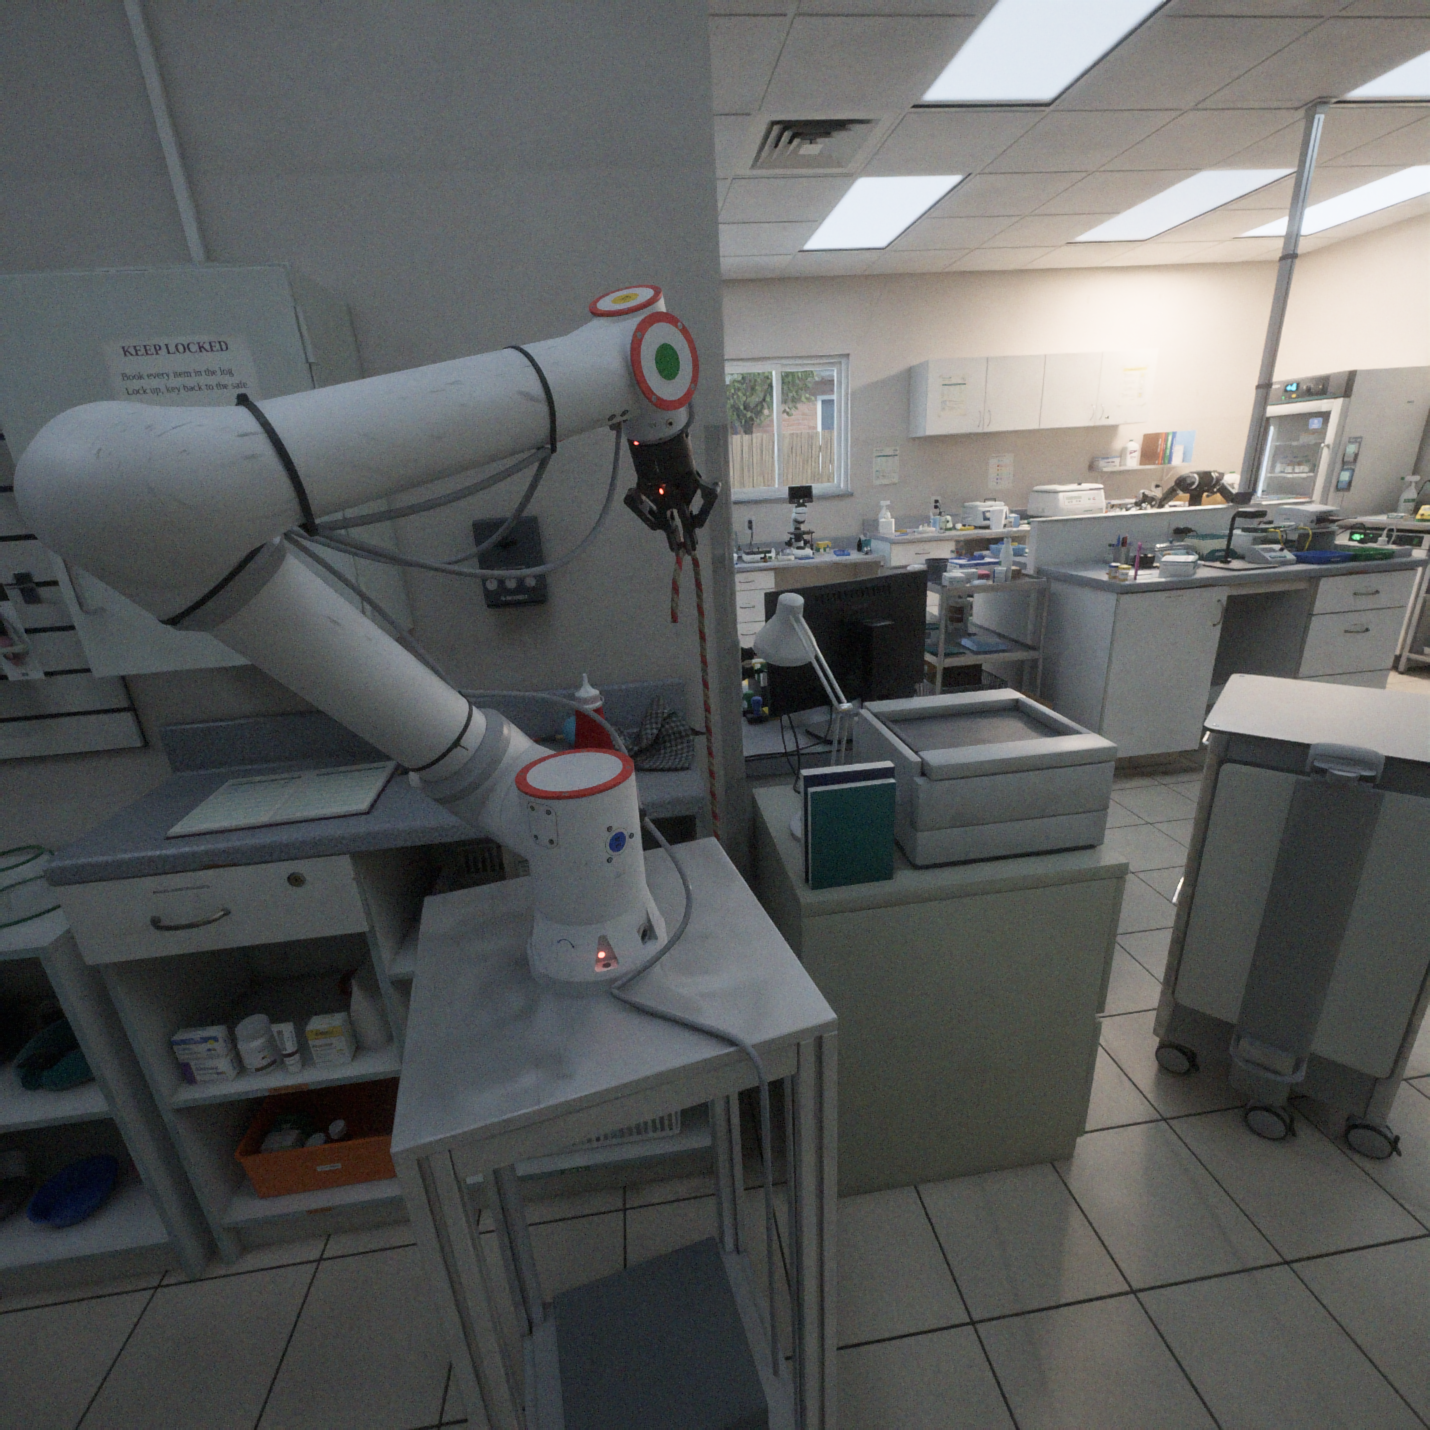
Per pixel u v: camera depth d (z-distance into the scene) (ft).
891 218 12.978
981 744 4.289
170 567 1.411
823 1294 2.498
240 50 3.391
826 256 14.917
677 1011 2.155
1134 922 7.157
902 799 4.150
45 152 3.423
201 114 3.450
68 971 3.655
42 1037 4.229
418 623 4.377
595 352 1.883
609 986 2.241
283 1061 4.258
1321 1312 3.873
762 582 16.665
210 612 1.715
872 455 17.963
